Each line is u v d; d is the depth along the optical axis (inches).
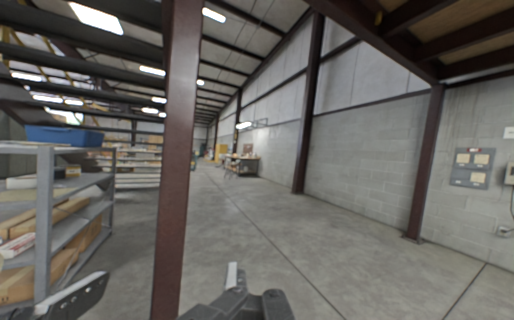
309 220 92.48
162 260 25.54
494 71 68.59
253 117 290.65
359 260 59.42
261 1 162.77
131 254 54.85
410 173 85.45
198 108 505.49
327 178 132.03
